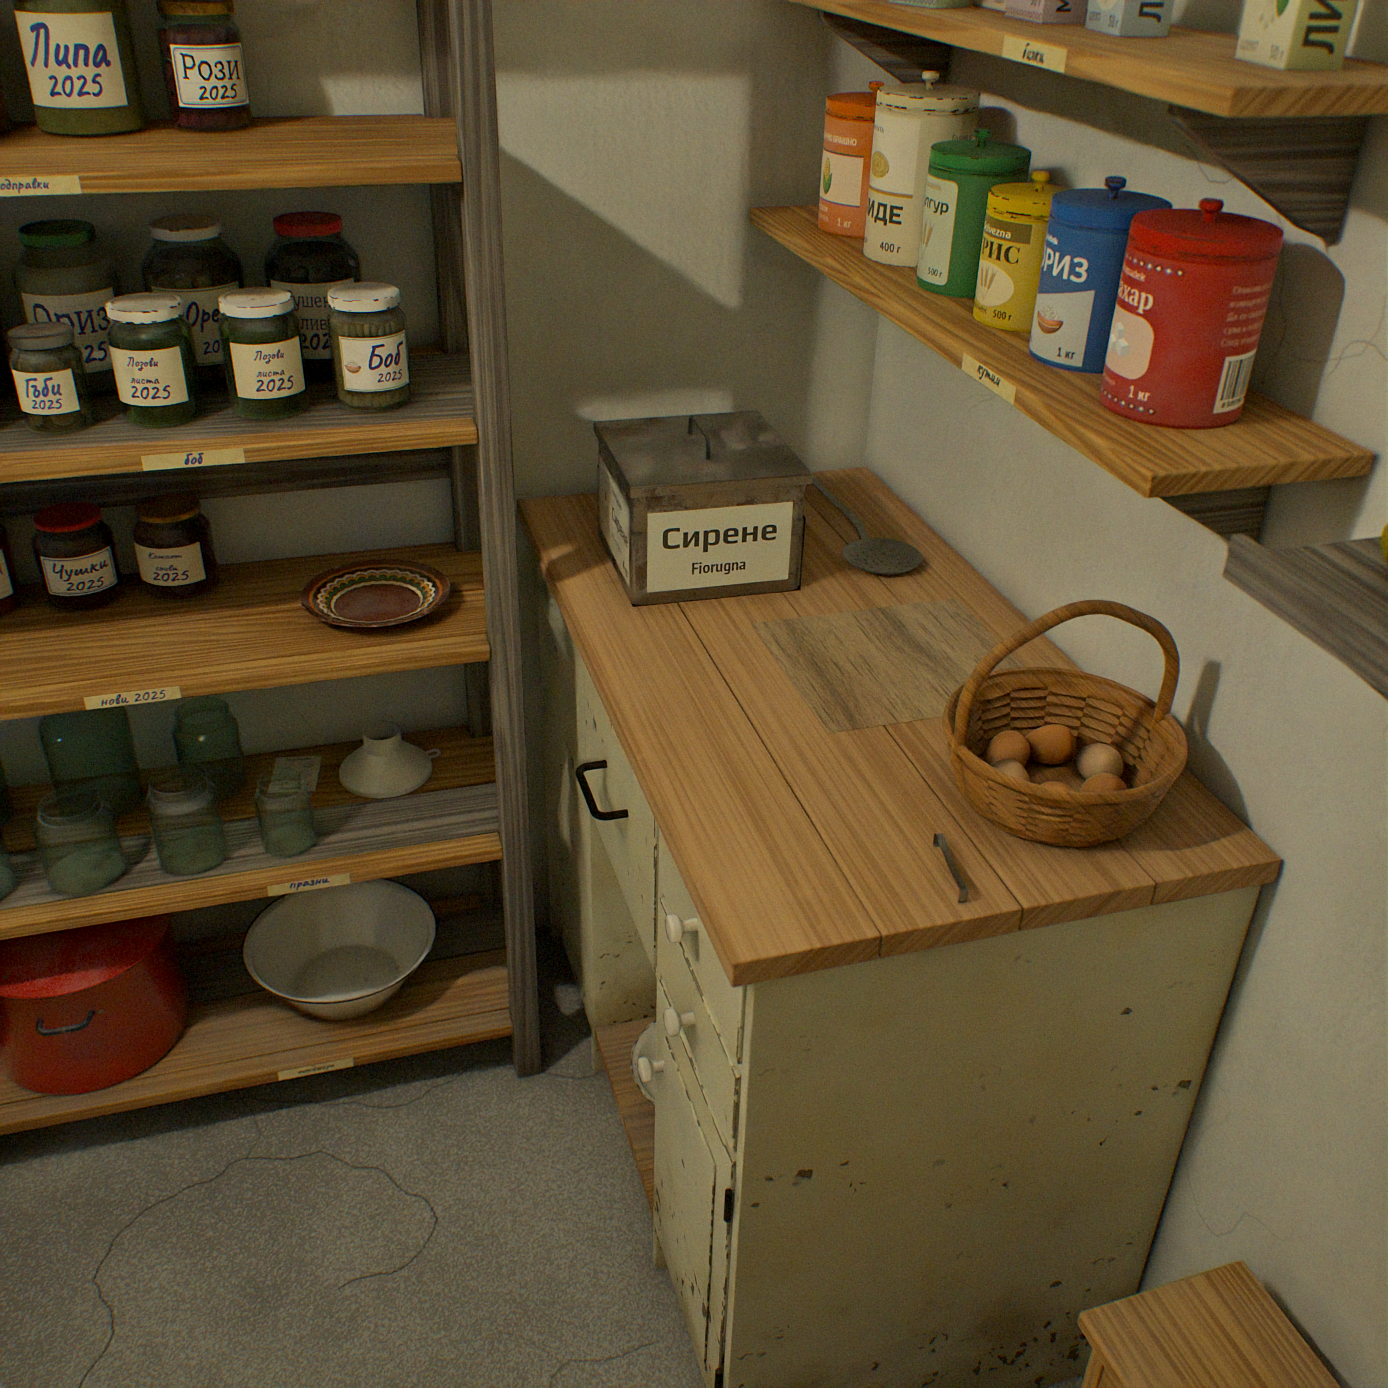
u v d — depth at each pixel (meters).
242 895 1.865
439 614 1.855
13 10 1.578
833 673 1.625
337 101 1.723
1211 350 1.155
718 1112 1.410
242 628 1.807
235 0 1.636
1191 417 1.186
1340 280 1.178
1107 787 1.357
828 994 1.271
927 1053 1.357
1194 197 1.348
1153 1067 1.481
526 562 2.126
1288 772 1.324
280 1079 2.051
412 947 2.220
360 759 2.063
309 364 1.744
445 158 1.489
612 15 1.766
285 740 2.160
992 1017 1.358
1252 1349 1.348
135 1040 1.995
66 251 1.678
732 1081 1.337
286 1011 2.147
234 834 1.963
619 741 1.650
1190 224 1.152
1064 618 1.298
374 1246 1.925
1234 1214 1.503
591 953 2.083
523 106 1.790
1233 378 1.176
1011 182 1.480
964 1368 1.687
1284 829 1.341
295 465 1.928
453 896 2.395
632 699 1.565
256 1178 2.019
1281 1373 1.327
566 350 1.973
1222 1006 1.462
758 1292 1.479
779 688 1.594
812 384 2.114
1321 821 1.288
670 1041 1.592
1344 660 0.939
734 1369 1.541
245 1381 1.751
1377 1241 1.289
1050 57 1.160
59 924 1.804
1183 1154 1.584
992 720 1.479
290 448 1.574
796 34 1.844
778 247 1.987
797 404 2.124
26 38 1.486
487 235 1.518
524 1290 1.872
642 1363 1.786
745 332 2.039
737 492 1.711
